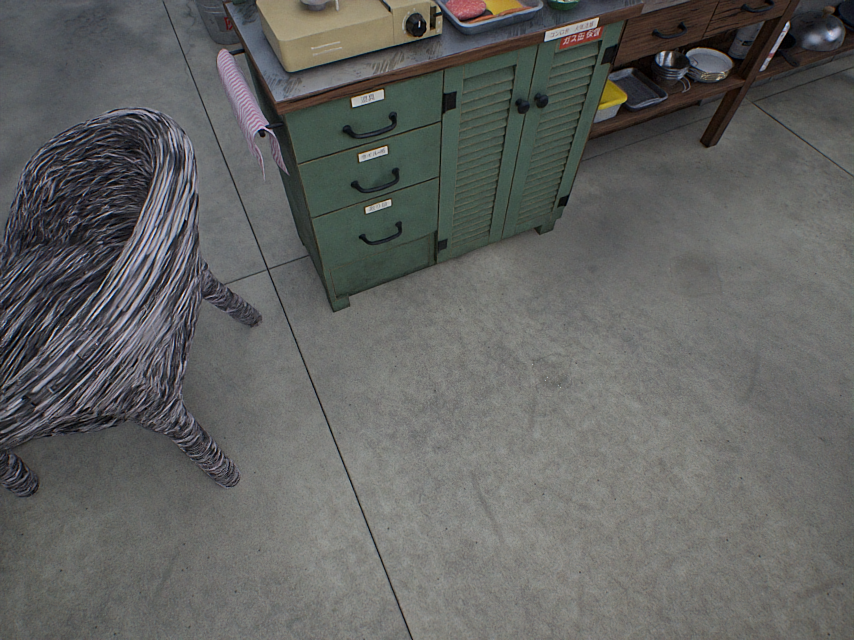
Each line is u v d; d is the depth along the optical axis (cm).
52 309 115.1
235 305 149.7
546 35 112.2
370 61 104.8
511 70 120.9
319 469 139.2
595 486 136.3
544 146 146.4
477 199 151.2
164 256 83.7
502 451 141.6
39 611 121.2
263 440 143.8
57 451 142.4
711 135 206.8
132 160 112.5
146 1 280.7
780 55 192.9
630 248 181.5
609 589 122.9
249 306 157.2
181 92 234.4
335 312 167.3
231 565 126.3
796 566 125.4
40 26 267.0
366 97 108.3
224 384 153.4
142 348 88.9
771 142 212.6
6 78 241.4
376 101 110.1
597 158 207.8
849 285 172.0
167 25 266.7
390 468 139.2
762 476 137.4
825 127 217.7
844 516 131.7
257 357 158.3
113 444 143.4
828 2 208.8
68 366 74.5
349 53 103.6
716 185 198.8
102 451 142.3
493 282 173.7
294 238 185.1
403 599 122.1
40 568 126.2
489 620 119.6
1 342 112.6
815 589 122.7
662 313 166.3
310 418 147.3
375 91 108.1
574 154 154.1
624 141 213.5
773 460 139.8
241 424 146.4
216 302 143.5
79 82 239.2
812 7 206.8
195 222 96.5
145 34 262.0
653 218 189.4
